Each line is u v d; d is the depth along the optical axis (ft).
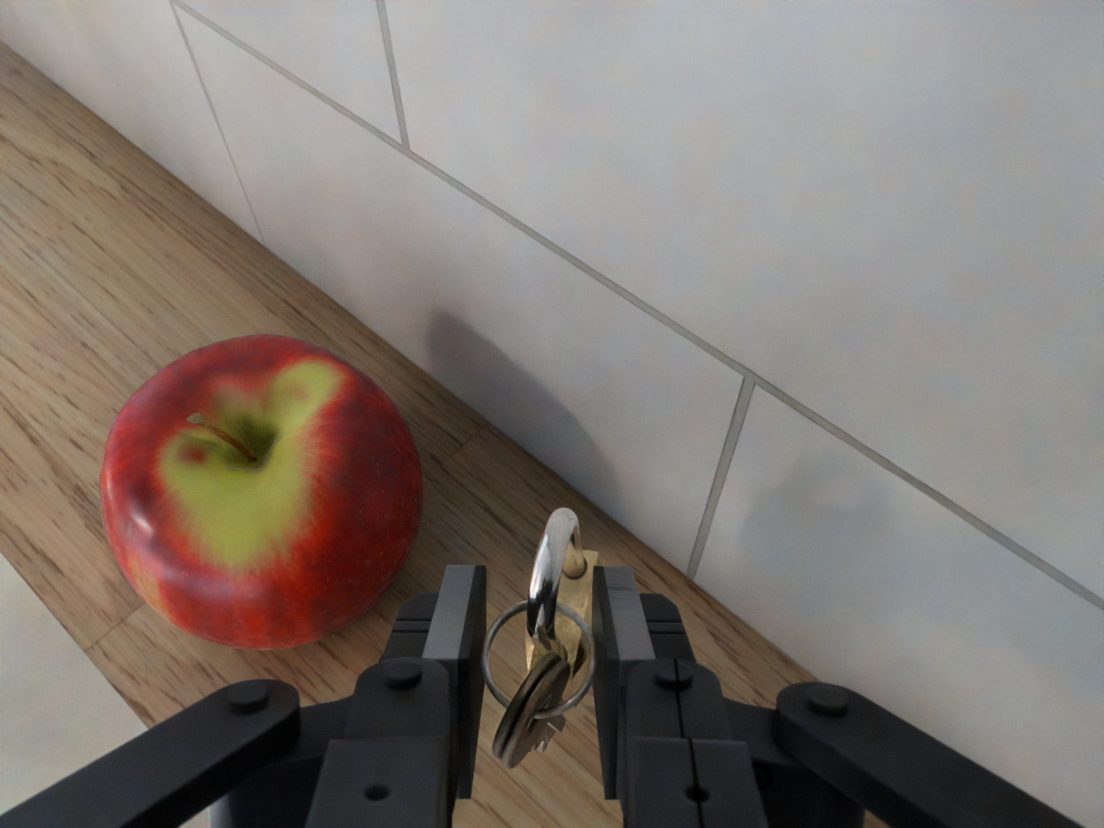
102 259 1.088
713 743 0.305
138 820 0.291
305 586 0.667
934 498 0.522
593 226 0.586
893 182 0.403
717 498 0.704
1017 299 0.397
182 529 0.643
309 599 0.675
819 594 0.688
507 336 0.782
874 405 0.507
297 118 0.797
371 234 0.847
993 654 0.580
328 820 0.264
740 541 0.723
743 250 0.501
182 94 0.960
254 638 0.693
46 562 0.861
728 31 0.413
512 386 0.843
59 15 1.080
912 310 0.443
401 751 0.298
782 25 0.391
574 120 0.531
